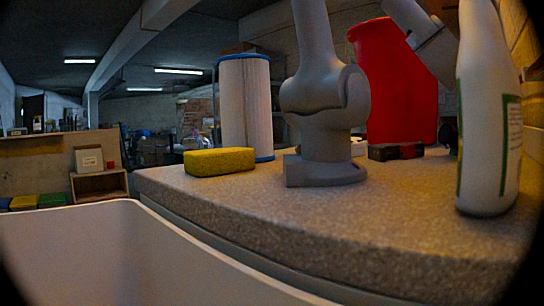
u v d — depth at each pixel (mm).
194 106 9708
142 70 5302
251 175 376
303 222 185
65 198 1544
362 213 190
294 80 338
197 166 367
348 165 302
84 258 325
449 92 1520
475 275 87
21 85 4189
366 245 140
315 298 144
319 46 306
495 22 126
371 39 582
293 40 2508
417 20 382
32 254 255
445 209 164
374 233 150
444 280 101
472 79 132
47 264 272
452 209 160
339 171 292
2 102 2777
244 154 407
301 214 203
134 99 9304
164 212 346
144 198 407
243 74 499
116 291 352
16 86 3974
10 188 1369
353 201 223
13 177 1404
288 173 296
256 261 211
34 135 1486
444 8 602
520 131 123
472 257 92
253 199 254
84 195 1822
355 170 297
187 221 297
